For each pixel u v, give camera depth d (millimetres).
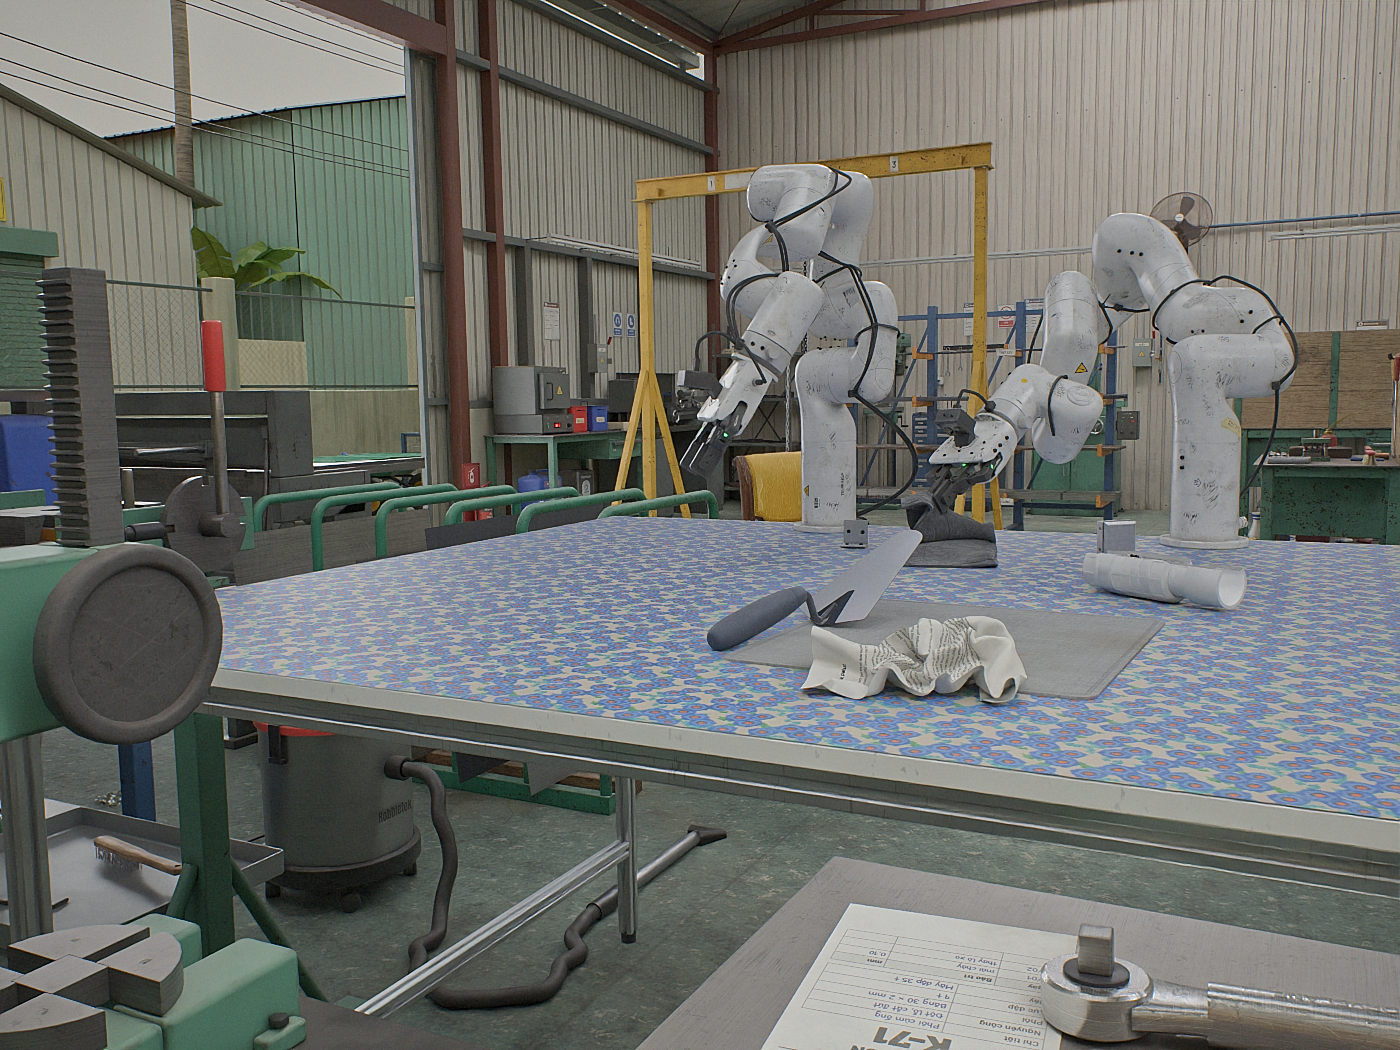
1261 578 1495
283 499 3759
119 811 3275
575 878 2234
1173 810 719
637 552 1832
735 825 3087
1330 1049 429
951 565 1620
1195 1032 446
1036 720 872
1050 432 1829
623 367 10958
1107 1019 451
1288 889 2651
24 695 615
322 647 1169
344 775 2568
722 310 12490
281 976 729
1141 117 10481
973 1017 475
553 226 9888
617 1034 2091
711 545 1902
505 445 9239
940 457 1764
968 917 566
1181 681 981
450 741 986
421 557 1815
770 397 12013
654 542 1952
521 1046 2058
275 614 1353
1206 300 1824
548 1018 2149
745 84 12116
